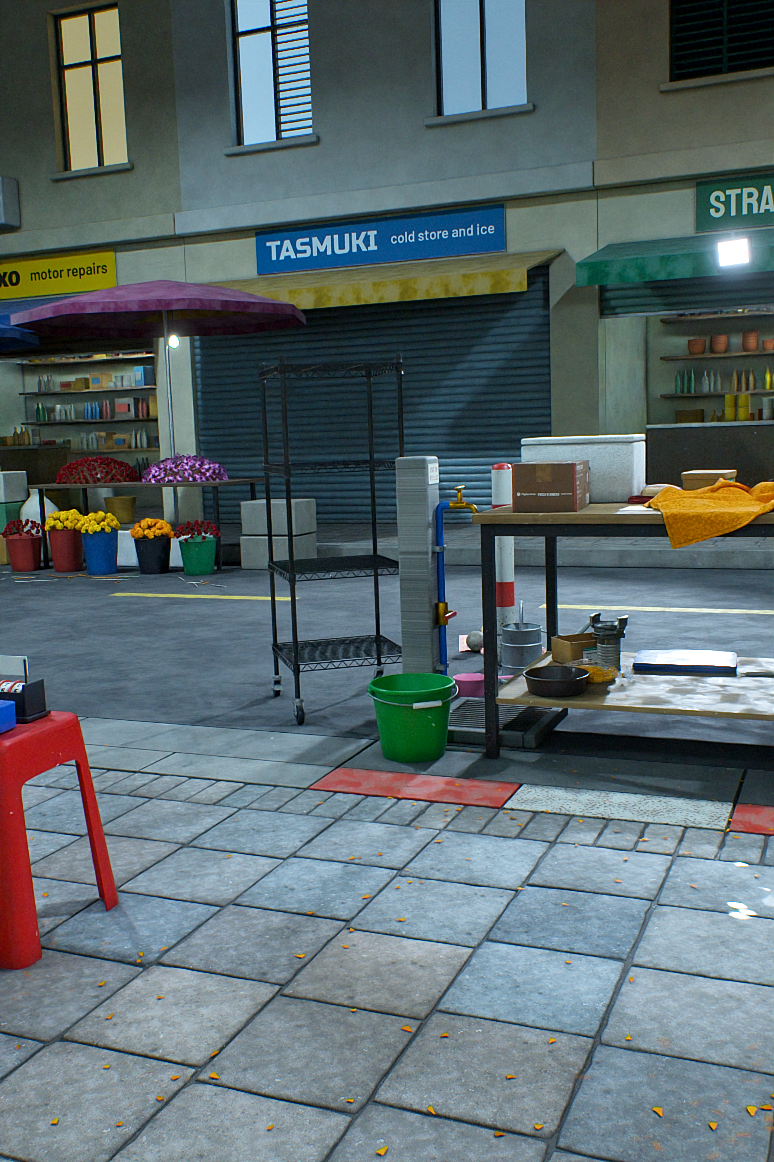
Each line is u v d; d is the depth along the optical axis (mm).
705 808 3050
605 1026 1982
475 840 2883
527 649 4561
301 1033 1984
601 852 2774
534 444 3810
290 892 2596
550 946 2284
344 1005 2081
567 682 3507
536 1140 1666
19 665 2428
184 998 2122
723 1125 1684
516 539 9208
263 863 2781
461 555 8646
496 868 2695
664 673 3808
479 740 3744
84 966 2267
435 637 3976
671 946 2265
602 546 8366
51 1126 1740
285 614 6595
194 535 8643
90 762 3692
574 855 2760
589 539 9004
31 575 8988
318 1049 1930
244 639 5831
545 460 3800
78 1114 1769
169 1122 1739
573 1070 1840
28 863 2294
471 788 3288
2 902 2263
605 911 2438
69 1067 1902
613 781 3309
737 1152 1621
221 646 5659
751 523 3158
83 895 2620
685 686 3611
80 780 2539
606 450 3725
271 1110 1761
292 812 3149
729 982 2111
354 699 4438
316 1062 1890
